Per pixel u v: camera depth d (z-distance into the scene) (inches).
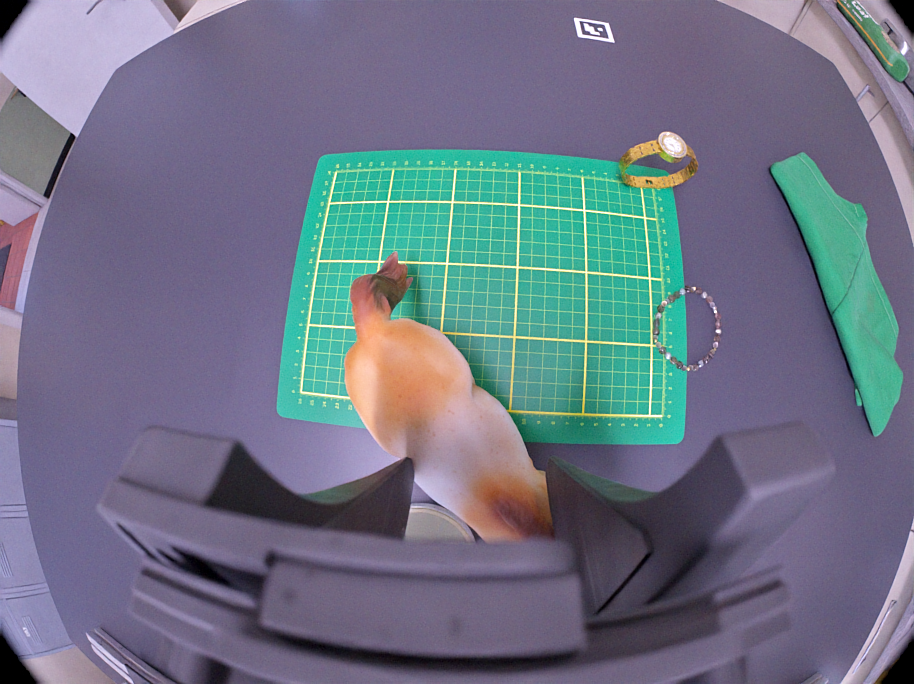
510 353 10.93
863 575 7.82
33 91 20.37
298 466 10.93
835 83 12.14
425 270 11.49
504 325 11.07
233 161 13.00
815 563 8.69
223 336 11.79
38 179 53.94
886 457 8.86
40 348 12.88
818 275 10.27
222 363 11.64
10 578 11.52
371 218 11.90
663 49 12.64
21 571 14.89
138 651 9.75
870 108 15.34
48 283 13.52
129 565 10.63
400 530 5.05
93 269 13.06
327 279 11.68
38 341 12.98
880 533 8.11
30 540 19.67
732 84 12.18
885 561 7.53
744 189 11.33
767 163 11.44
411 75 12.98
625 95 12.24
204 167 13.14
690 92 12.16
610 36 12.86
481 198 11.74
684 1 13.37
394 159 12.21
